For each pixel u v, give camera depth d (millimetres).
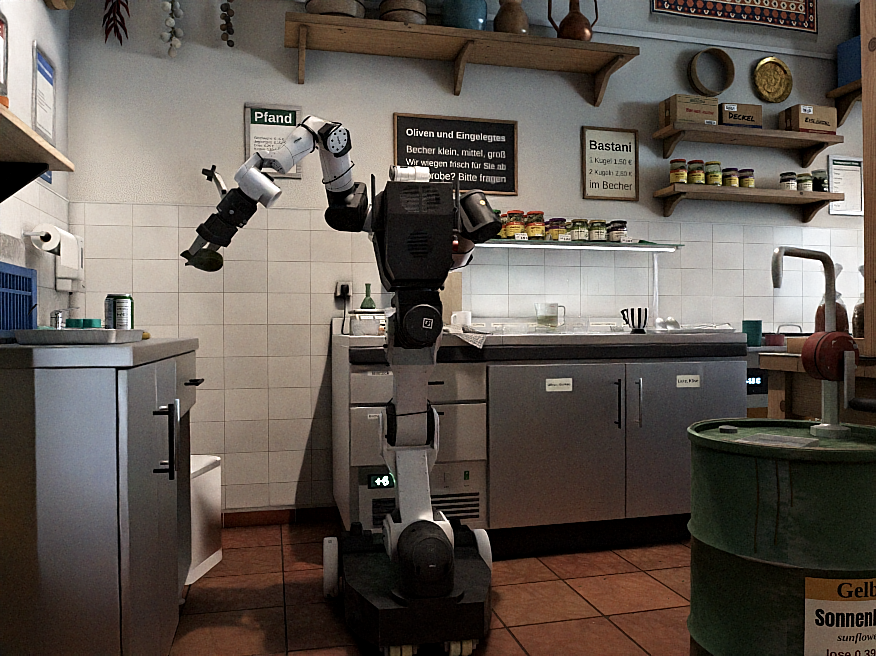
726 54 3703
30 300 1541
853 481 1112
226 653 1930
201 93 3140
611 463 2779
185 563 2293
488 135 3457
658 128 3685
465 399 2647
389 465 2252
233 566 2649
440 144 3399
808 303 3910
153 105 3091
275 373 3219
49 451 1202
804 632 1129
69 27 3007
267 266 3209
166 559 1655
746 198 3702
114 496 1227
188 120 3127
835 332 1334
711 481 1255
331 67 3278
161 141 3100
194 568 2486
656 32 3682
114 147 3054
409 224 2019
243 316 3184
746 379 2927
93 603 1219
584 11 3583
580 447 2747
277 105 3208
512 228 3238
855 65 3783
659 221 3682
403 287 2158
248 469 3191
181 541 2318
